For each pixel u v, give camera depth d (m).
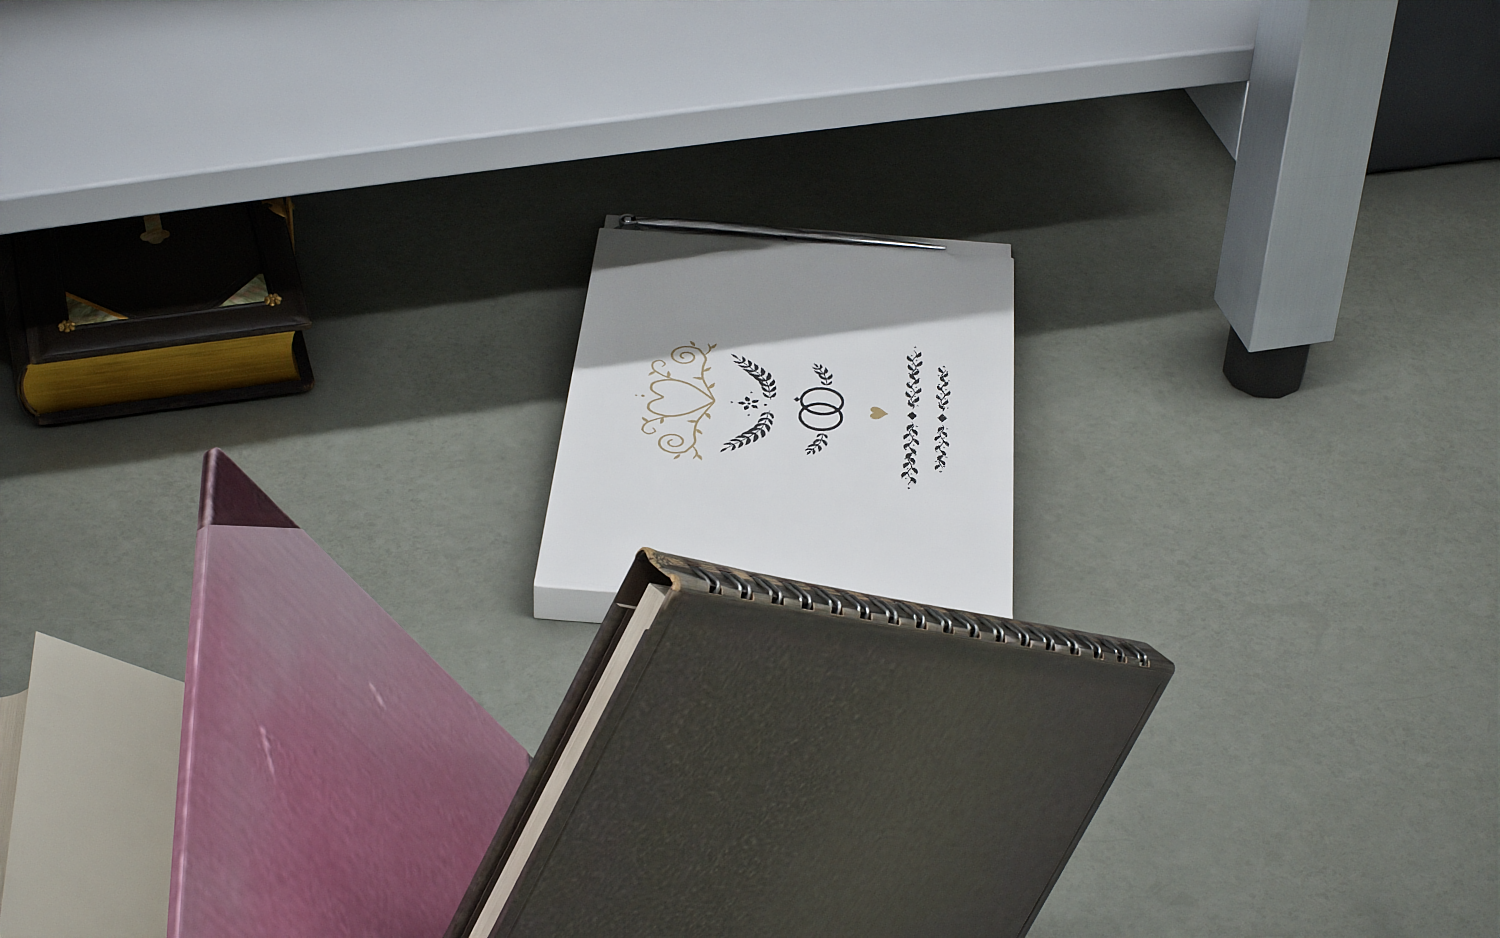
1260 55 1.255
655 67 1.226
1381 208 1.456
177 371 1.288
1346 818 1.146
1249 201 1.289
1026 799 0.984
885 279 1.364
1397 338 1.377
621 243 1.376
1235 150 1.295
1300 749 1.173
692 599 0.833
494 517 1.256
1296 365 1.332
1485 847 1.136
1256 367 1.330
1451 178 1.480
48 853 0.941
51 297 1.287
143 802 0.978
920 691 0.919
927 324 1.340
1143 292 1.395
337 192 1.428
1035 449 1.305
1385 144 1.464
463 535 1.247
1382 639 1.223
